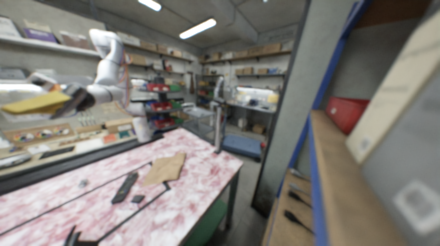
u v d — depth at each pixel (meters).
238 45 3.117
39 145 0.878
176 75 3.626
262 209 1.093
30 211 0.407
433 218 0.066
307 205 0.505
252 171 1.709
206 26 2.359
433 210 0.067
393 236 0.077
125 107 0.697
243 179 1.554
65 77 0.314
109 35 0.508
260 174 0.987
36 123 0.959
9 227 0.362
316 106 0.558
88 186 0.513
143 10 2.065
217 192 0.520
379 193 0.104
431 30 0.117
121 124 1.152
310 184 0.618
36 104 0.226
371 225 0.083
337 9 0.466
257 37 2.711
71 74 1.029
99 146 0.904
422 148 0.084
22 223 0.373
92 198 0.463
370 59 0.444
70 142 0.921
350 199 0.102
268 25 2.324
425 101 0.093
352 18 0.321
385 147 0.115
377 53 0.429
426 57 0.111
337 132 0.266
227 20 1.845
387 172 0.103
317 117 0.402
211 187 0.543
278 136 0.785
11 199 0.442
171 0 1.770
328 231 0.090
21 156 0.728
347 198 0.103
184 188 0.530
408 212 0.078
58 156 0.771
